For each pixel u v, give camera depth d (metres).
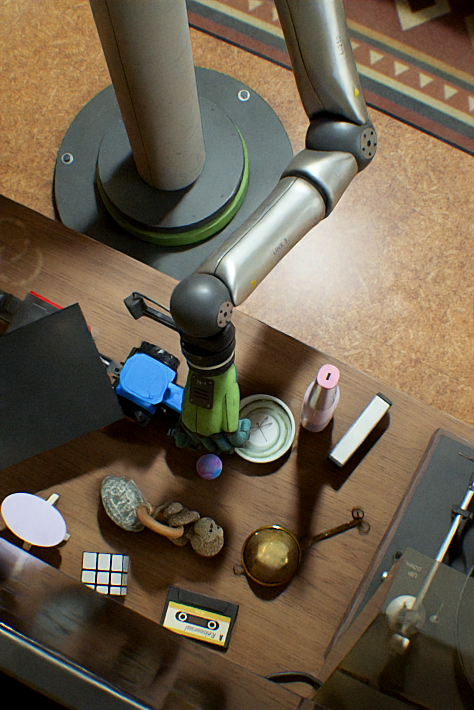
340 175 1.415
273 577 1.524
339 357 2.432
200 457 1.569
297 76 1.411
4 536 1.575
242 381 1.613
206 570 1.559
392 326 2.443
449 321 2.442
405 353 2.430
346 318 2.449
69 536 1.569
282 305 2.458
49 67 2.592
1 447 1.533
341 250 2.481
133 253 2.442
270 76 2.572
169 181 2.315
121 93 1.936
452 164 2.517
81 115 2.513
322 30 1.352
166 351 1.563
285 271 2.474
